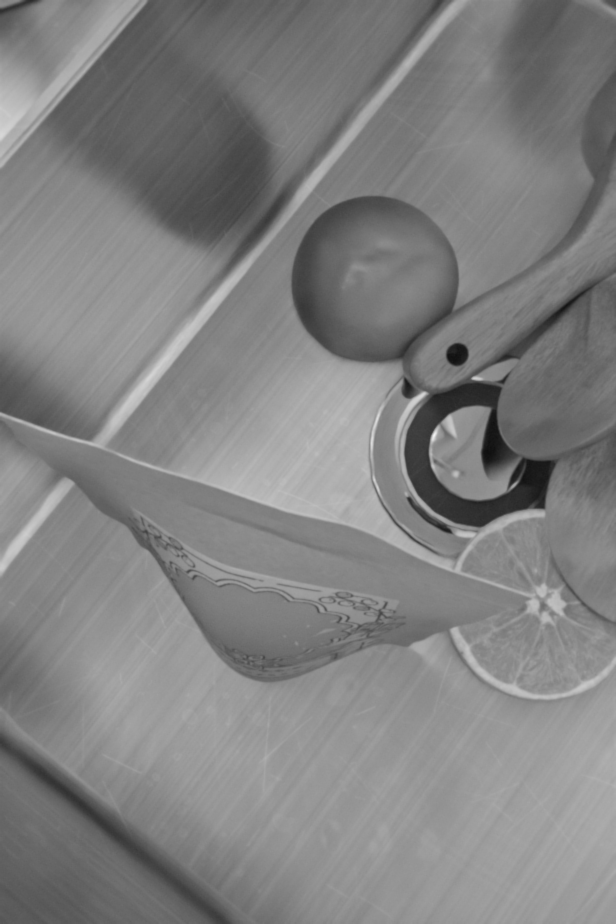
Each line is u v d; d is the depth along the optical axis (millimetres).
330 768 396
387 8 409
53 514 416
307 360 428
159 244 366
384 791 394
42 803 366
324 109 417
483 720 399
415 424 422
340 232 410
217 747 398
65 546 414
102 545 414
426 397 425
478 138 448
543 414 389
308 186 443
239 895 387
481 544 381
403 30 437
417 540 411
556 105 450
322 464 419
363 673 403
